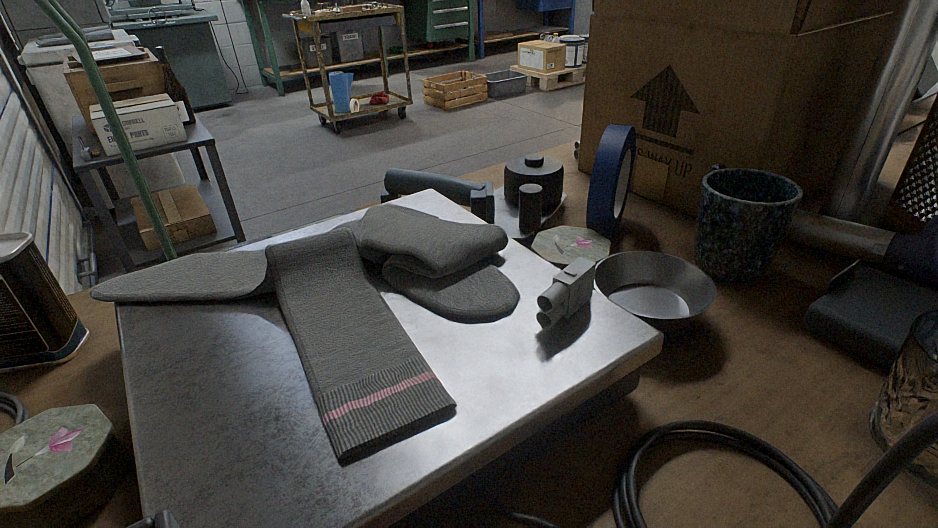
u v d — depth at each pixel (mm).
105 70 1926
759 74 497
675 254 548
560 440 351
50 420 337
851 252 508
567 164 777
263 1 4475
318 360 330
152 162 2776
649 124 623
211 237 2141
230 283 411
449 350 342
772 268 518
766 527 294
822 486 314
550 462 337
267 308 391
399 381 311
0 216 1380
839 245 512
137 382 328
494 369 325
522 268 424
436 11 5395
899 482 315
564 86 4772
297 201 2840
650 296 464
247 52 5168
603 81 659
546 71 4625
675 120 591
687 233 585
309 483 261
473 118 4040
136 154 1813
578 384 312
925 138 550
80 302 516
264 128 4039
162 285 412
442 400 297
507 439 288
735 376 395
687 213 621
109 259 2376
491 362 331
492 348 342
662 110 601
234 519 246
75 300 520
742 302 473
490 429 286
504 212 617
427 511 281
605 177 505
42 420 337
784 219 448
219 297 398
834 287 438
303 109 4473
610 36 626
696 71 550
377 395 302
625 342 342
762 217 443
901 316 401
